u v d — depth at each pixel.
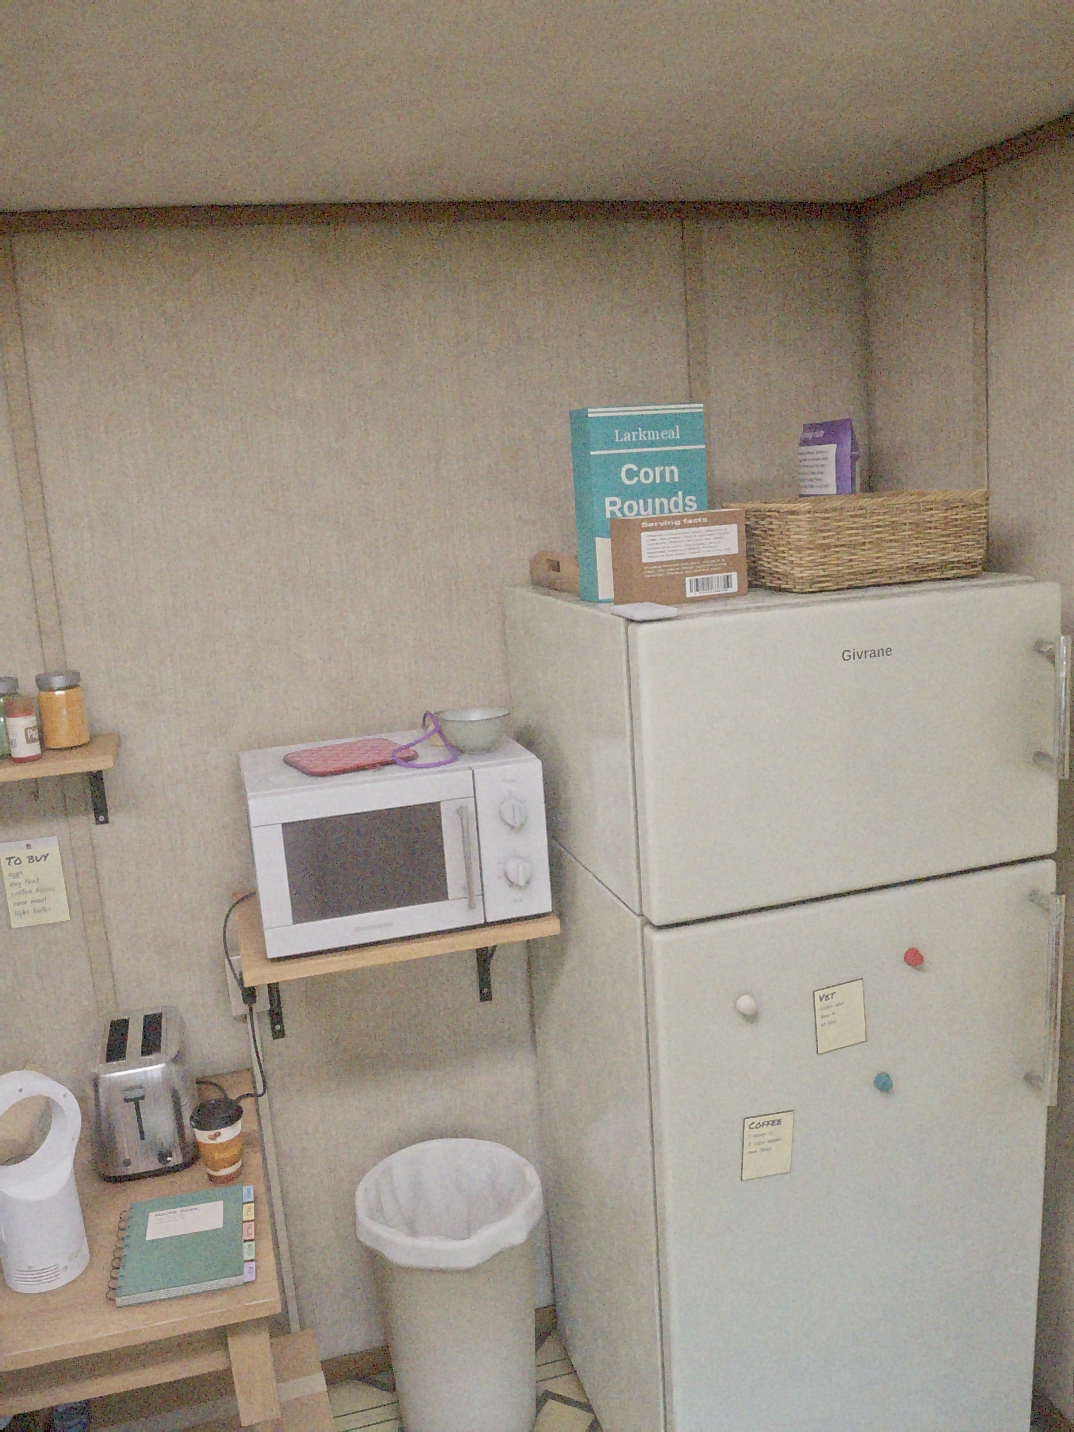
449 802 1.856
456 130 1.641
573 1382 2.377
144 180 1.767
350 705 2.187
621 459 1.746
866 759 1.642
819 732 1.614
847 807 1.647
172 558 2.056
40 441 1.964
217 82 1.369
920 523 1.726
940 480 2.171
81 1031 2.151
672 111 1.617
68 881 2.099
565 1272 2.335
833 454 2.057
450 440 2.155
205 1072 2.229
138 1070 1.859
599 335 2.198
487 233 2.109
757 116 1.663
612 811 1.707
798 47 1.384
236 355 2.027
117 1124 1.853
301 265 2.031
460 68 1.388
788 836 1.629
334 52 1.304
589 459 1.732
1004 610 1.665
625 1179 1.860
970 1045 1.781
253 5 1.155
